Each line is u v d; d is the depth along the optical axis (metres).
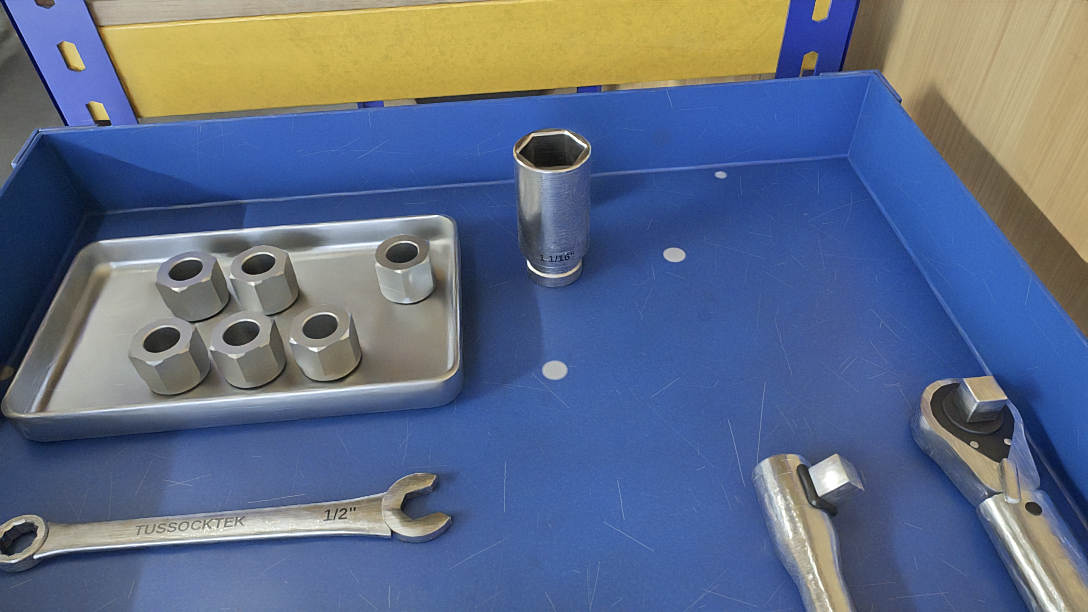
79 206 0.467
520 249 0.408
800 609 0.291
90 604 0.299
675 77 0.527
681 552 0.308
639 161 0.484
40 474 0.342
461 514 0.322
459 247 0.424
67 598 0.301
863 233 0.442
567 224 0.383
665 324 0.396
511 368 0.378
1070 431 0.318
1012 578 0.288
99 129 0.436
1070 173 0.383
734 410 0.356
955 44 0.468
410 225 0.431
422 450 0.345
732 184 0.477
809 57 0.526
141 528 0.315
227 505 0.328
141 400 0.366
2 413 0.366
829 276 0.417
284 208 0.472
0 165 1.954
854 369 0.372
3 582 0.307
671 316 0.400
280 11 0.473
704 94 0.455
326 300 0.410
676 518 0.319
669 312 0.402
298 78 0.503
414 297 0.404
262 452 0.347
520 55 0.506
